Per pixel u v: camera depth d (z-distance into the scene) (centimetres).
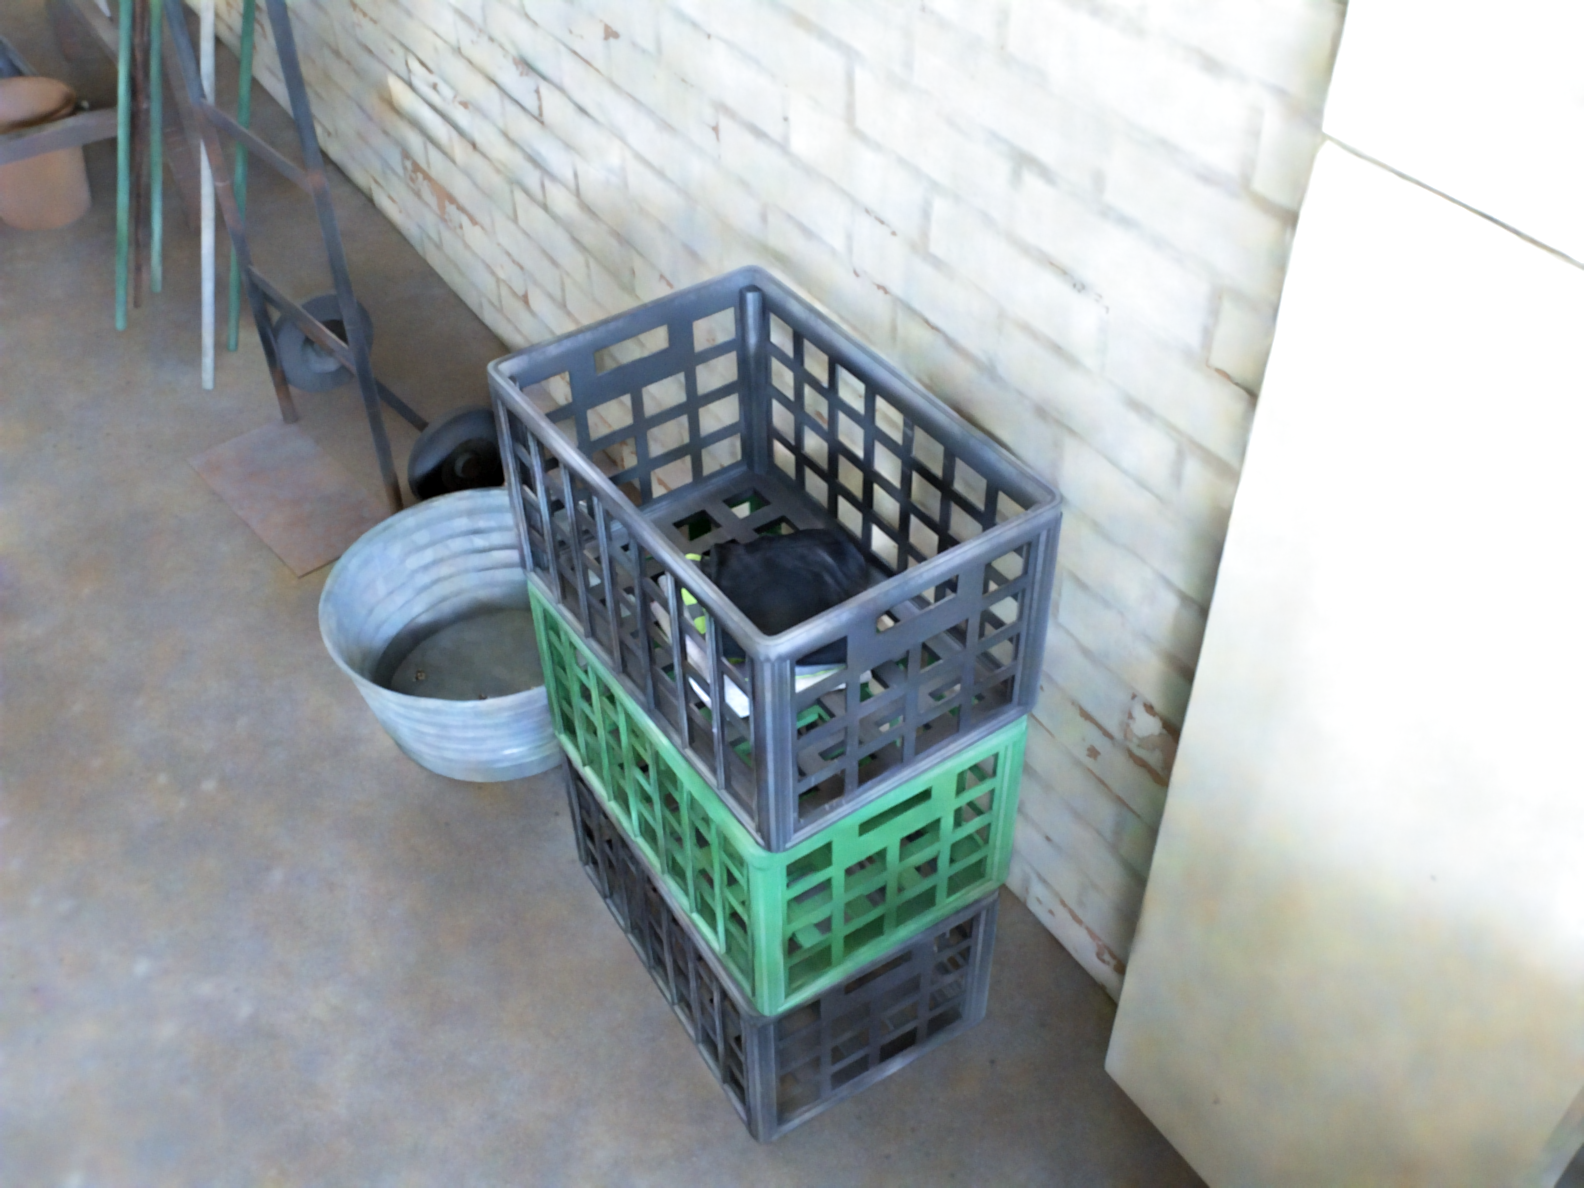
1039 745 187.8
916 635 138.7
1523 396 101.6
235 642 247.0
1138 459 150.2
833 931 162.1
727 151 196.6
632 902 208.4
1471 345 103.5
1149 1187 180.1
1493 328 101.5
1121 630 163.8
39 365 303.6
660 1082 190.4
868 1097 188.6
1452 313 103.8
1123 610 161.9
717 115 196.3
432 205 309.3
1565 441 100.2
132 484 276.4
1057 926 201.9
